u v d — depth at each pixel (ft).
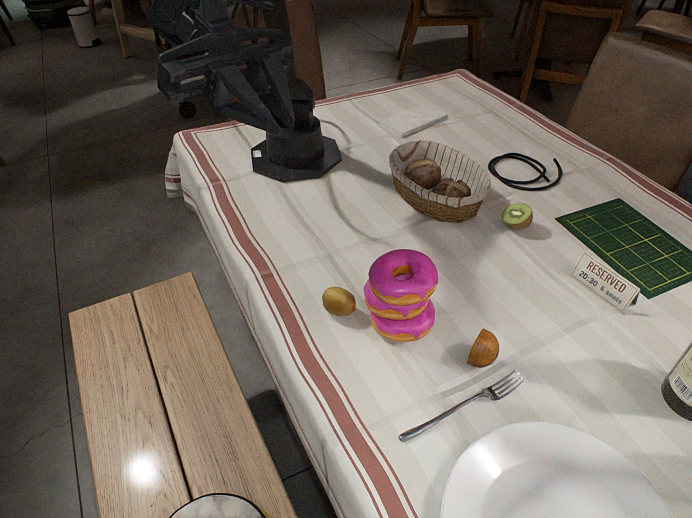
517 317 2.599
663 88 4.780
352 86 10.632
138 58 12.134
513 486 1.923
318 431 2.167
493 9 14.775
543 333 2.517
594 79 5.243
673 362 2.367
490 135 4.028
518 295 2.715
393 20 13.988
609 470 1.935
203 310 3.979
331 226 3.177
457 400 2.242
